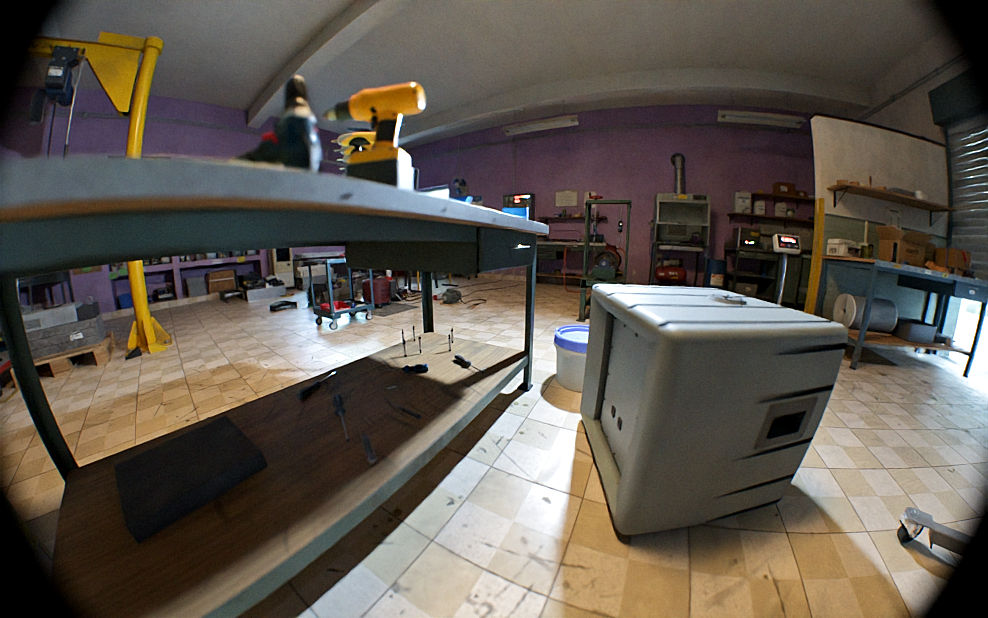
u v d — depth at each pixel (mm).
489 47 2760
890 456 414
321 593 353
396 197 423
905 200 930
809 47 1416
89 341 880
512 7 2068
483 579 444
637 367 638
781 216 3075
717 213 3721
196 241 213
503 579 444
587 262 2763
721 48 2072
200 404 893
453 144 5783
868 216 1254
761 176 3243
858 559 212
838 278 1506
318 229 355
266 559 277
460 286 4706
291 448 561
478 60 3034
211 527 289
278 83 2626
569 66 3091
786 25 1320
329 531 372
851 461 498
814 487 482
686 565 413
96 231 114
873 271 964
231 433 502
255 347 1647
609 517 591
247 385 1139
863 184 1156
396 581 420
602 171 4479
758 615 238
